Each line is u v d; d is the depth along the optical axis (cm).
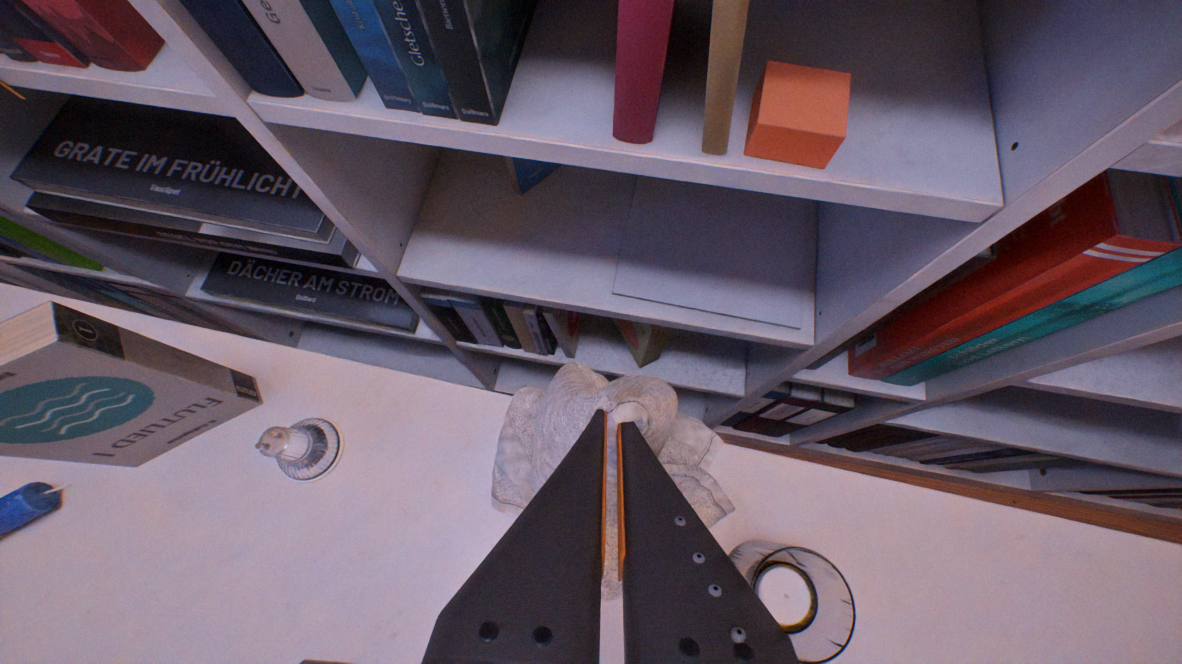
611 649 37.3
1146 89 20.5
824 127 26.2
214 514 41.4
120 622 38.7
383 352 113.0
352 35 26.1
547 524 13.6
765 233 55.3
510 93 31.1
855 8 33.1
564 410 24.3
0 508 39.1
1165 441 70.8
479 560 39.7
